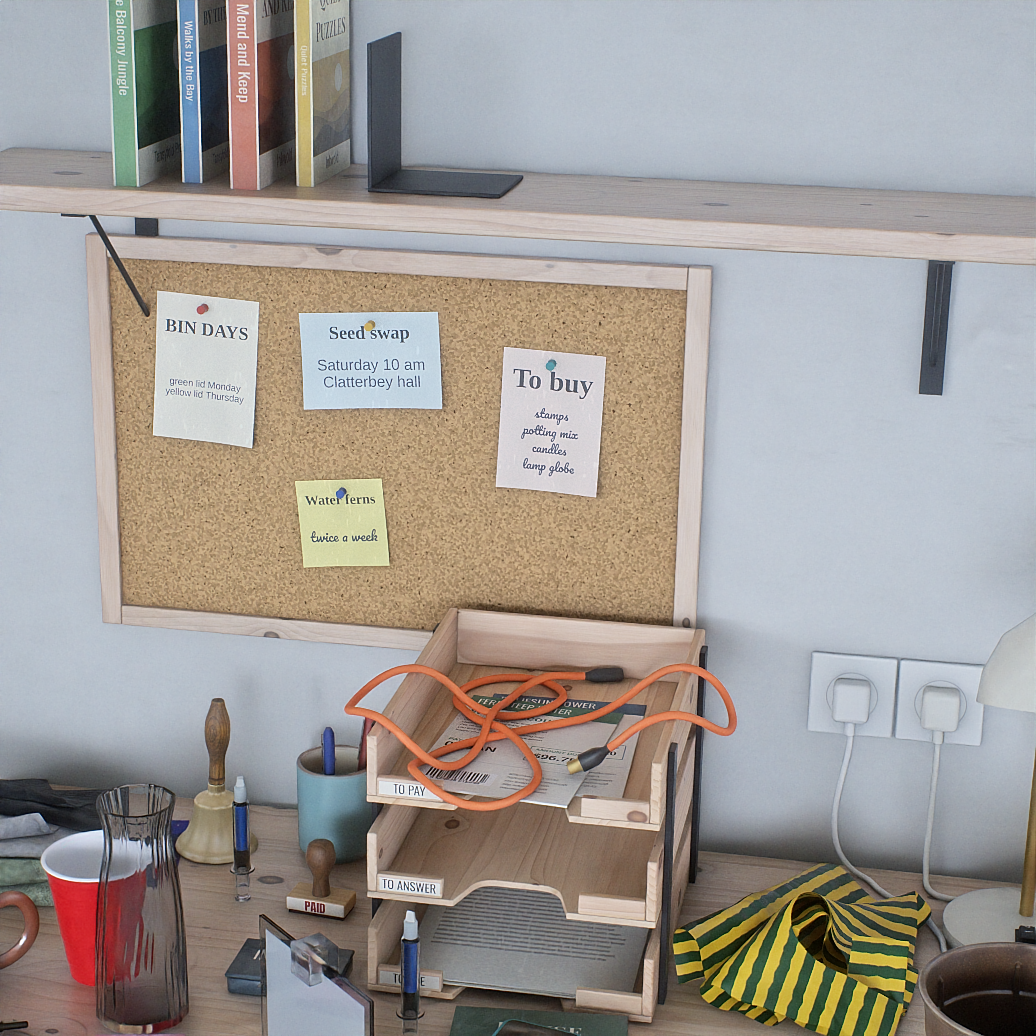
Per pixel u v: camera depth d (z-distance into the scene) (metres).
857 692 2.117
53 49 2.112
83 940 1.917
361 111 2.072
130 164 1.933
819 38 1.970
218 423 2.181
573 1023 1.867
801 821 2.206
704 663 2.076
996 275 2.004
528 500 2.146
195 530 2.225
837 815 2.177
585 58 2.016
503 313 2.093
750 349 2.069
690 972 1.959
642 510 2.126
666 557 2.136
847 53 1.969
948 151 1.978
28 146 2.147
